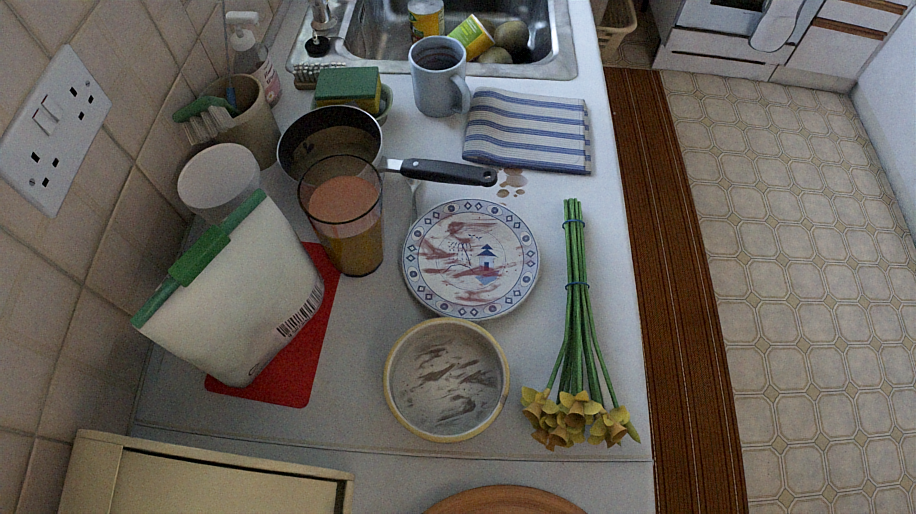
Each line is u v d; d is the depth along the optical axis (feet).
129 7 1.510
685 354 4.857
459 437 1.539
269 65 2.247
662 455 4.379
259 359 1.641
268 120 2.061
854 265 5.393
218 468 1.097
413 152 2.275
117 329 1.598
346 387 1.754
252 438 1.654
